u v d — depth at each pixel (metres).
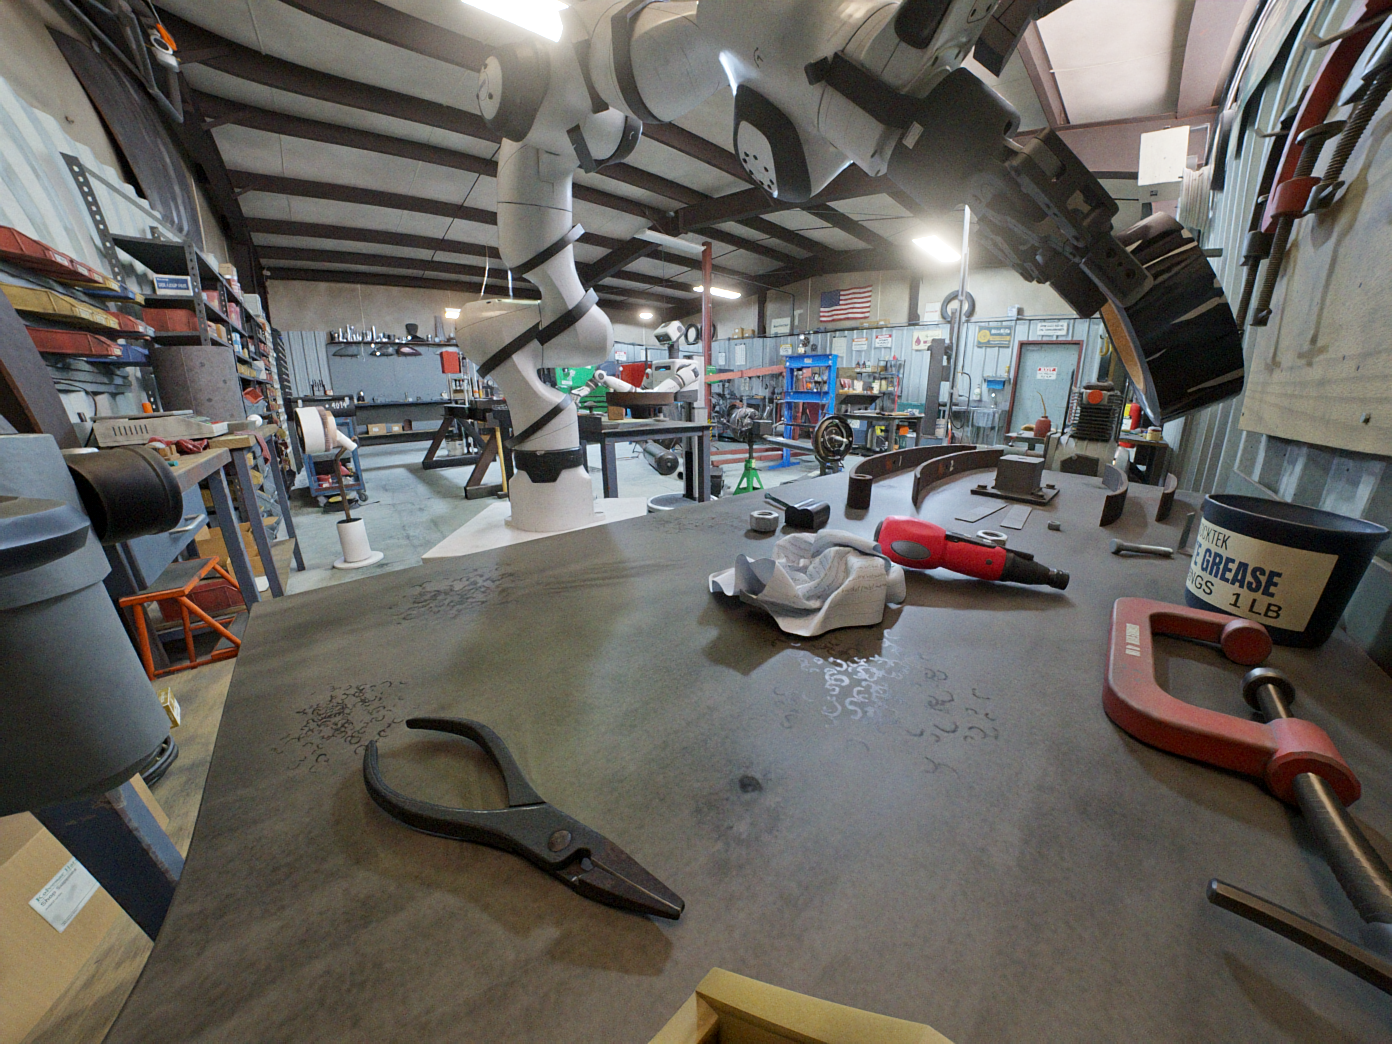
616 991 0.103
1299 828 0.132
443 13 2.602
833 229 7.602
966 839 0.148
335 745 0.180
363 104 3.464
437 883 0.128
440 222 6.513
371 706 0.207
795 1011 0.063
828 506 0.543
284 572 1.849
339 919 0.111
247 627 0.269
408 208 5.625
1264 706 0.179
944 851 0.144
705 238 8.289
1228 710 0.200
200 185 4.058
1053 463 1.546
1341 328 0.346
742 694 0.231
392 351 8.651
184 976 0.092
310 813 0.145
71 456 0.137
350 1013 0.089
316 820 0.142
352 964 0.100
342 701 0.207
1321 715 0.187
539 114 0.456
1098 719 0.204
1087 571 0.395
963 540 0.369
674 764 0.185
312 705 0.203
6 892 0.418
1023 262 0.272
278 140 3.902
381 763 0.173
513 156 0.537
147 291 2.049
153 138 2.525
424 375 9.324
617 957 0.112
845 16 0.211
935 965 0.108
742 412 4.170
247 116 3.403
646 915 0.124
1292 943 0.100
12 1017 0.413
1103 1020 0.089
